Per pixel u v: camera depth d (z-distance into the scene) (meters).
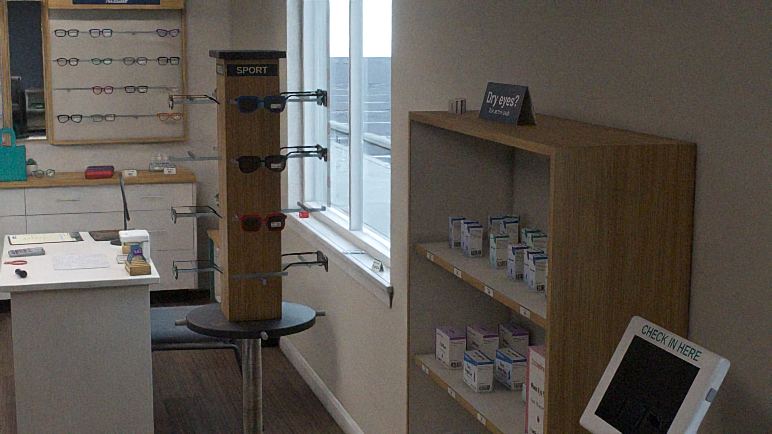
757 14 2.066
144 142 7.453
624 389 2.076
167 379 5.789
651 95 2.437
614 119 2.598
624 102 2.551
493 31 3.257
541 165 2.952
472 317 3.163
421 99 3.889
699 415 1.883
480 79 3.368
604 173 2.229
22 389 4.533
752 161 2.101
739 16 2.119
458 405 3.193
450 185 3.086
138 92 7.370
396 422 4.330
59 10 7.160
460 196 3.099
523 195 3.070
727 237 2.189
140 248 4.653
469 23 3.433
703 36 2.237
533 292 2.524
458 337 2.991
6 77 7.124
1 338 6.516
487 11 3.293
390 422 4.406
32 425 4.565
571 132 2.482
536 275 2.512
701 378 1.902
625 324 2.293
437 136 3.055
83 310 4.552
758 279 2.099
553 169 2.201
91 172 7.039
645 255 2.281
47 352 4.538
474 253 2.898
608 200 2.240
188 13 7.404
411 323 3.116
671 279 2.306
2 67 7.118
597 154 2.218
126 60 7.319
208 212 7.639
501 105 2.732
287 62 5.913
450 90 3.615
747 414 2.149
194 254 7.271
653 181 2.261
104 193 7.059
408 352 3.130
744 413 2.158
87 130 7.319
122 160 7.432
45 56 7.202
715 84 2.205
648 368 2.041
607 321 2.280
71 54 7.220
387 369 4.414
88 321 4.564
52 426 4.588
